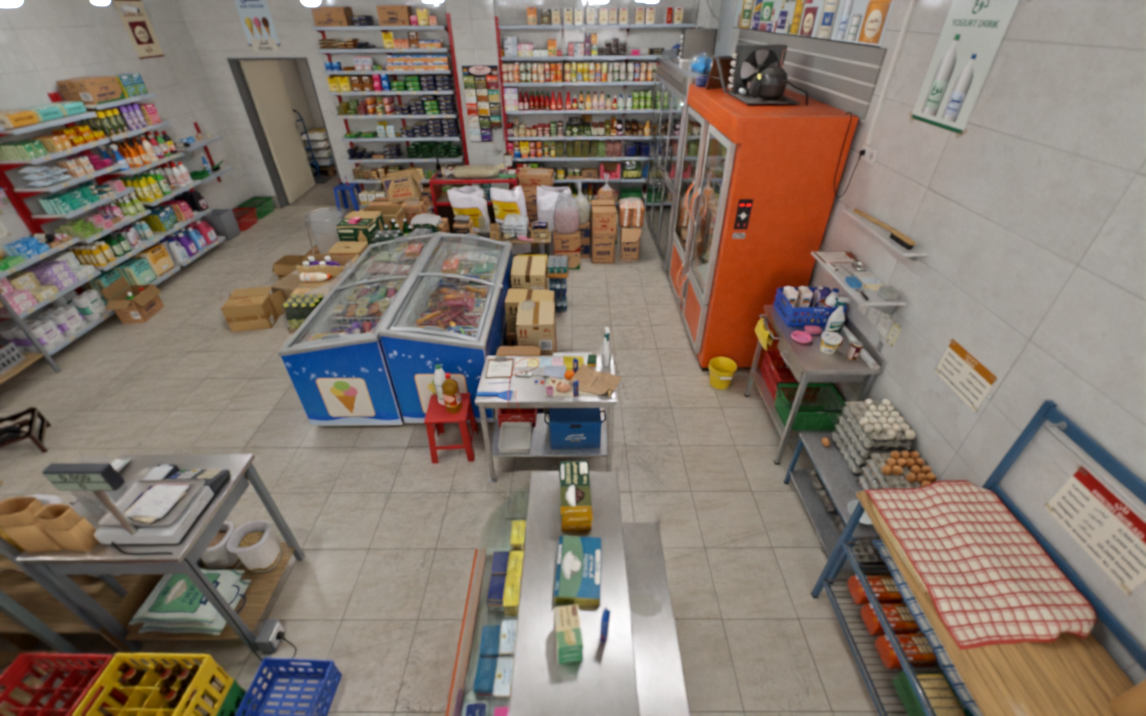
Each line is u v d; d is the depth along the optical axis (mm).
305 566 2793
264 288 4957
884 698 2240
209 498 2141
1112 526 1651
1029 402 1953
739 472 3328
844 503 2580
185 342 4682
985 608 1697
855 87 3120
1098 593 1698
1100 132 1683
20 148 4202
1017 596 1688
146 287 5113
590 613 1417
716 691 2268
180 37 6280
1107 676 1567
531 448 3208
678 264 4898
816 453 2868
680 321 4919
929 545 1904
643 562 1879
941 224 2416
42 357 4499
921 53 2548
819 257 3152
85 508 2127
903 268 2699
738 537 2922
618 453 3477
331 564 2801
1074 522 1777
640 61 6616
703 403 3906
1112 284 1648
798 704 2224
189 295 5450
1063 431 1775
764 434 3619
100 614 2232
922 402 2558
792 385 3392
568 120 6896
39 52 4624
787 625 2507
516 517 1960
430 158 7084
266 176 7509
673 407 3869
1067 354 1800
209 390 4090
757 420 3741
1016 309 2009
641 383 4119
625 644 1348
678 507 3100
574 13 6080
